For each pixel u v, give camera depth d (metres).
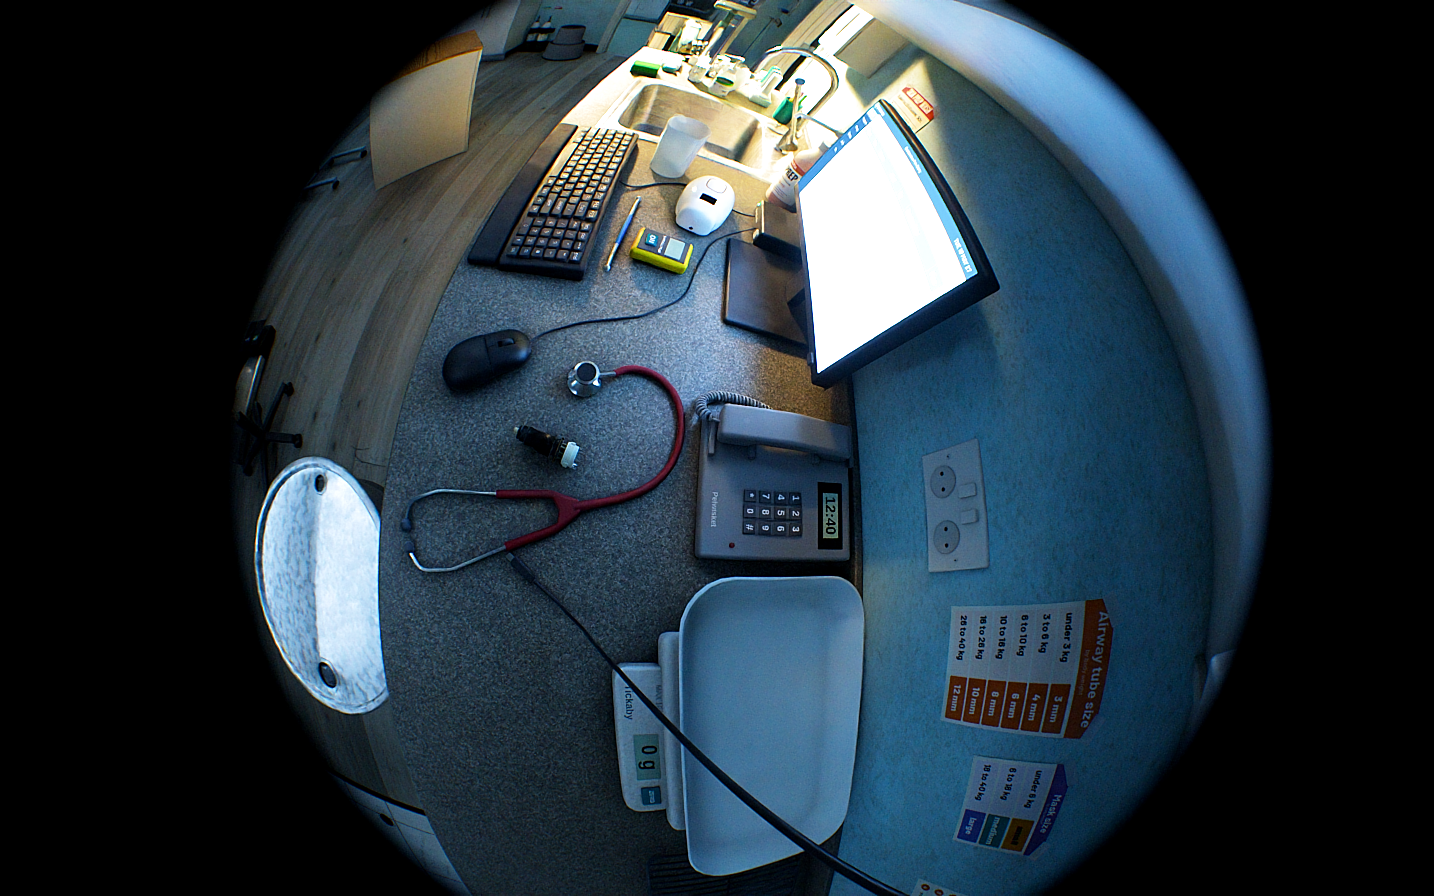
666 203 0.594
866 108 0.612
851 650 0.464
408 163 0.907
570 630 0.384
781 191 0.693
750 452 0.502
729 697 0.403
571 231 0.460
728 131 0.910
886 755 0.402
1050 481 0.306
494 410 0.395
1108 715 0.170
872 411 0.566
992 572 0.352
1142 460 0.208
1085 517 0.263
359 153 0.694
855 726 0.425
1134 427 0.218
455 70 0.560
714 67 0.860
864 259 0.427
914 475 0.480
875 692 0.458
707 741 0.374
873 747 0.427
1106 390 0.249
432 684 0.272
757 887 0.335
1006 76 0.132
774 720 0.420
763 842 0.346
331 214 0.672
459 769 0.245
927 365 0.478
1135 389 0.216
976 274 0.281
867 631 0.501
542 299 0.451
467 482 0.362
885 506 0.518
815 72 0.870
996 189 0.352
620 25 2.263
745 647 0.430
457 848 0.171
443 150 1.041
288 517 0.275
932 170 0.321
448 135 0.967
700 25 0.813
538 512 0.399
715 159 0.690
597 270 0.501
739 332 0.598
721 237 0.628
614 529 0.440
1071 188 0.244
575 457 0.436
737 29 1.218
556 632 0.375
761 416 0.485
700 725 0.376
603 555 0.426
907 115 0.492
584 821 0.300
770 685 0.431
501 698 0.315
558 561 0.398
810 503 0.513
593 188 0.493
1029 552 0.316
